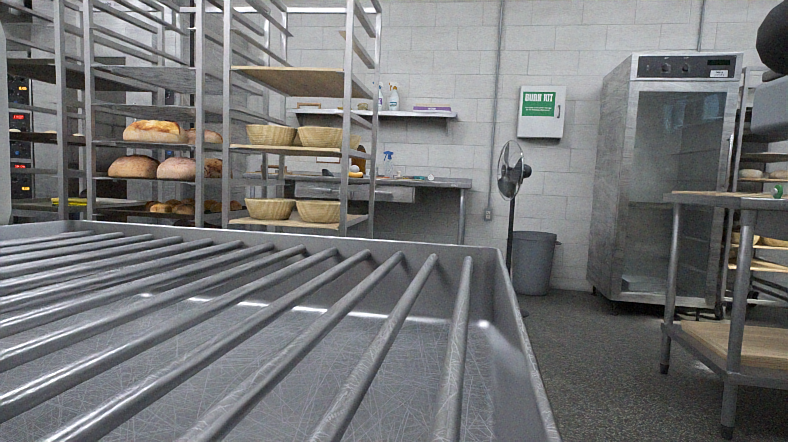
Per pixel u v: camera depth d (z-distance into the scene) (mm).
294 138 2180
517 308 216
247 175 4073
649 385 2357
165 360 315
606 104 3986
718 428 1970
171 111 2278
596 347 2869
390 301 433
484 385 298
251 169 4810
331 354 337
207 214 2186
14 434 225
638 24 4151
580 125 4287
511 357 203
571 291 4354
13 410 135
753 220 1804
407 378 302
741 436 1918
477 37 4366
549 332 3113
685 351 2883
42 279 280
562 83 4283
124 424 236
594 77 4238
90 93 2126
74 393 265
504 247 4476
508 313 234
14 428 229
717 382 2442
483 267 417
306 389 281
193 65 3755
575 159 4316
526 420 142
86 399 259
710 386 2387
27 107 2525
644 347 2915
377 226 4652
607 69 4216
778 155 3443
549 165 4355
